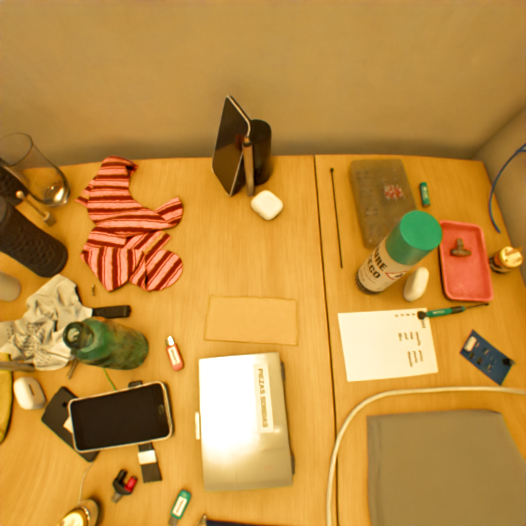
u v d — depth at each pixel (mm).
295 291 514
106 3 371
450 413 428
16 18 403
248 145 459
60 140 596
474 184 575
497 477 395
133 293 525
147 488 419
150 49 423
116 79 470
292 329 490
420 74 452
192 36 407
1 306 526
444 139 587
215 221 567
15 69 455
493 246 528
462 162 595
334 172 593
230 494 414
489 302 492
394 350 475
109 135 596
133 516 406
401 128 572
